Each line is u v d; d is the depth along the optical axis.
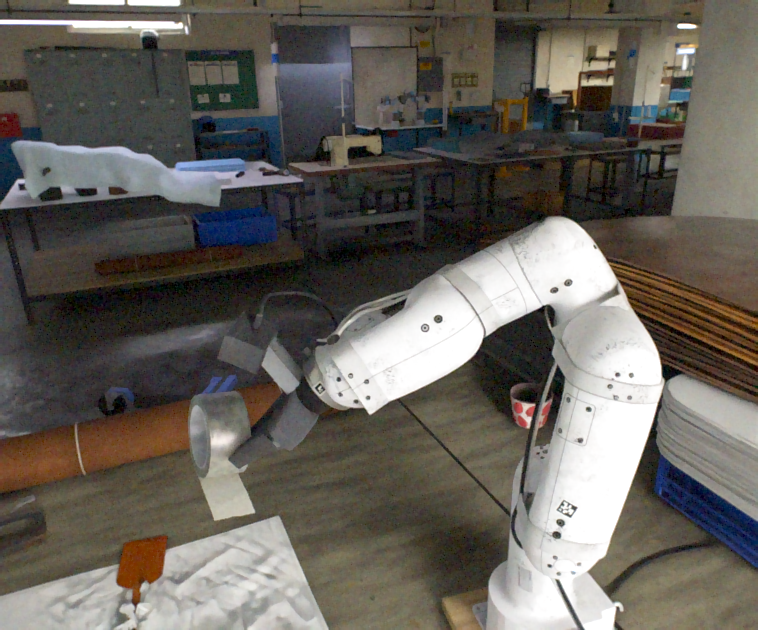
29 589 0.921
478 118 9.986
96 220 6.839
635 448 0.541
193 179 4.188
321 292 4.441
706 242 1.209
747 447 0.867
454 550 0.979
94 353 3.538
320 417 1.365
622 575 0.924
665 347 1.067
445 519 1.047
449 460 1.205
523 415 1.287
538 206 6.400
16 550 0.992
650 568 0.935
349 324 0.647
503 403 1.406
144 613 0.868
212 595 0.903
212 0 8.275
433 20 5.009
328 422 1.345
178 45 8.288
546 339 1.320
